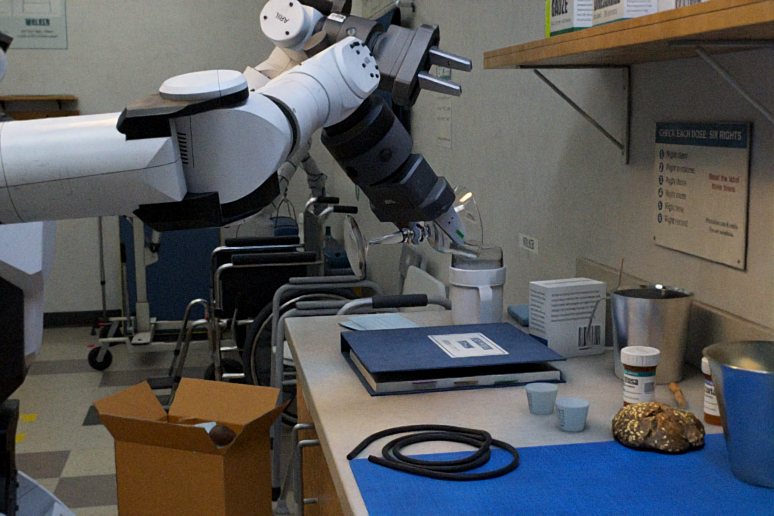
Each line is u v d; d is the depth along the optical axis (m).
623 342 1.463
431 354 1.497
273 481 3.358
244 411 3.112
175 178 0.845
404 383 1.423
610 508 0.999
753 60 1.388
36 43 5.894
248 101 0.888
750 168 1.406
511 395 1.406
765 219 1.373
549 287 1.582
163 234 5.888
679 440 1.156
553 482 1.071
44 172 0.835
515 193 2.509
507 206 2.582
